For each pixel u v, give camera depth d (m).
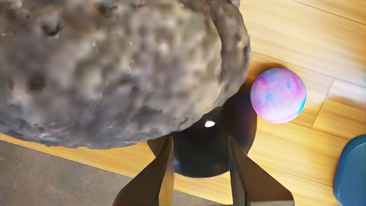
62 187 1.309
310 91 0.332
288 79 0.300
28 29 0.122
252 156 0.353
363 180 0.315
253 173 0.240
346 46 0.319
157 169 0.249
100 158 0.356
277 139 0.347
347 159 0.340
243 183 0.232
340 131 0.343
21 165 1.285
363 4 0.308
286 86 0.297
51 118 0.125
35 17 0.123
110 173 1.288
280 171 0.357
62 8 0.125
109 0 0.134
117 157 0.356
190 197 1.312
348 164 0.337
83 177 1.295
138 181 0.238
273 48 0.321
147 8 0.139
